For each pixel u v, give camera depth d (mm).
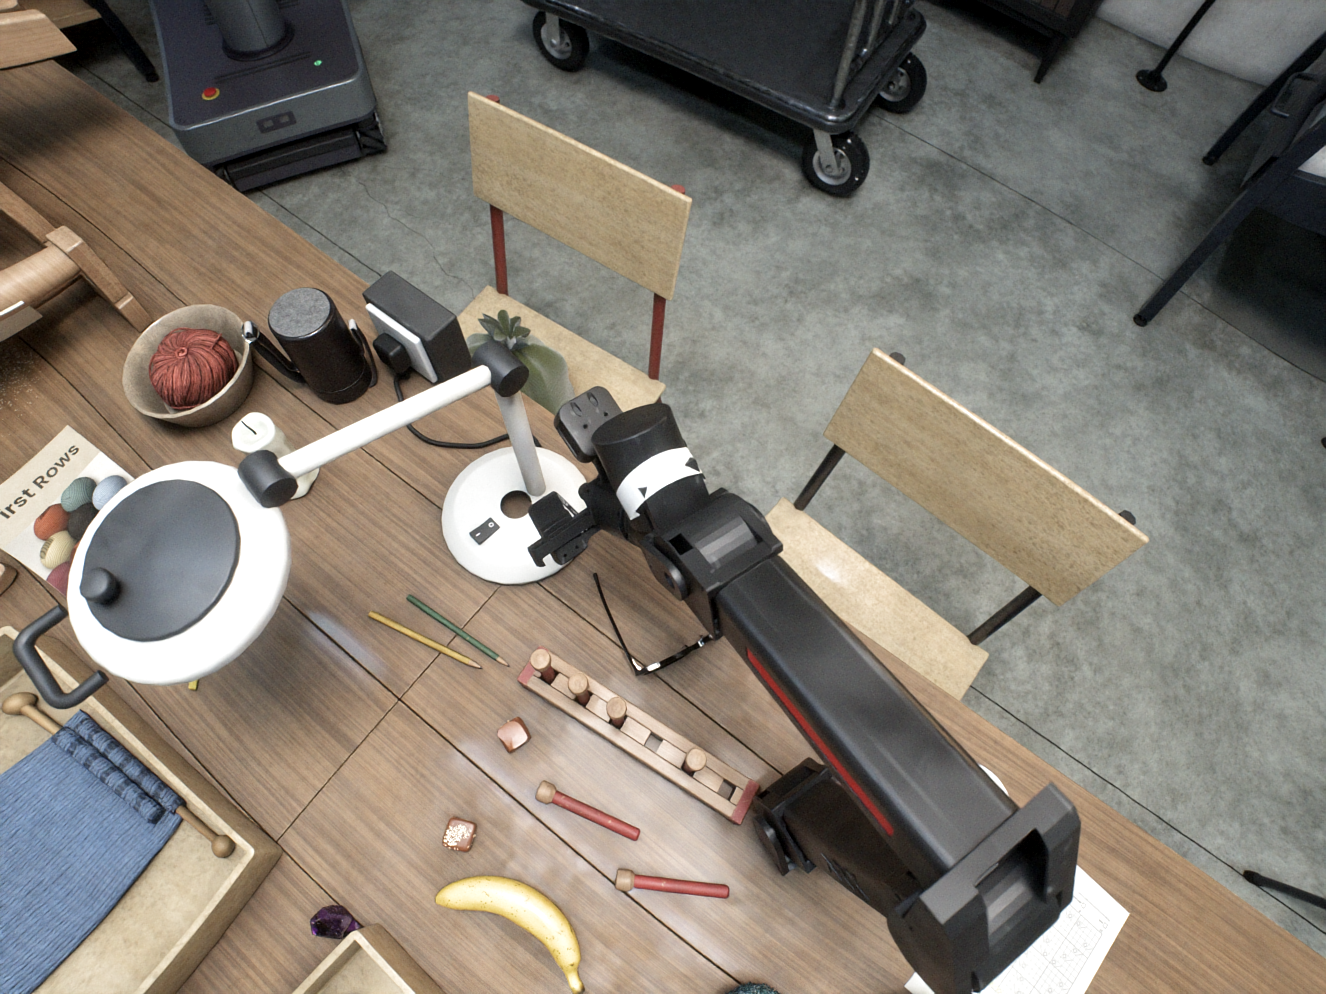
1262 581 1660
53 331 907
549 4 1994
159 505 459
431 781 708
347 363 834
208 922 592
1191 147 2358
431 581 794
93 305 928
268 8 1782
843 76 1768
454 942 648
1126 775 1451
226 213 1007
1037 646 1564
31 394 865
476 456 863
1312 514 1750
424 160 2083
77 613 437
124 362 892
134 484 479
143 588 435
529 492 806
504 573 783
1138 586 1638
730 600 419
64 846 640
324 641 760
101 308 927
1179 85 2513
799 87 1873
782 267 1987
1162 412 1853
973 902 299
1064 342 1931
